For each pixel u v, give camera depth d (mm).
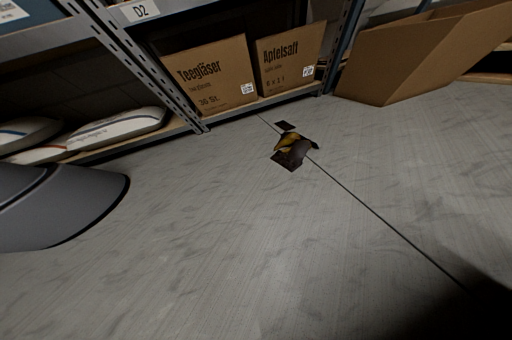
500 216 229
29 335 250
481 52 423
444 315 172
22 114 667
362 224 264
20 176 327
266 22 640
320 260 238
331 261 234
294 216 303
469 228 226
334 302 199
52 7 294
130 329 226
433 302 181
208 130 719
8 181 307
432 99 508
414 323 173
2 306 298
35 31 296
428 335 164
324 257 240
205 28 595
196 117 622
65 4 278
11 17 290
